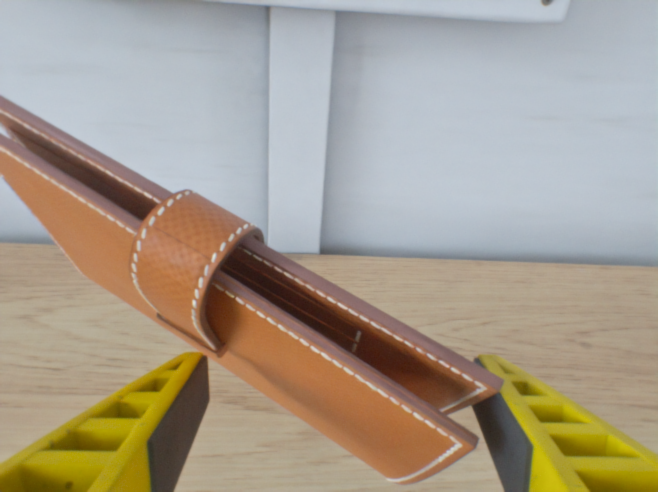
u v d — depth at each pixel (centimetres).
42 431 28.1
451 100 39.5
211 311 11.9
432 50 37.6
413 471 12.5
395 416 10.5
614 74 39.0
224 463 27.3
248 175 42.0
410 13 31.7
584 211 44.9
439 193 43.5
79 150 11.6
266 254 10.9
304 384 12.1
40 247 41.4
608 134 41.4
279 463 27.5
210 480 26.5
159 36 36.4
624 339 37.4
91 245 13.9
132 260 10.5
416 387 13.2
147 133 39.9
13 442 27.5
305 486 26.6
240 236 10.5
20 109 11.9
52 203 12.9
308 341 10.3
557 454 8.5
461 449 9.9
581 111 40.4
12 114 11.9
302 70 36.2
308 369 11.2
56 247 41.6
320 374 11.1
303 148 39.1
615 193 44.1
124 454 8.4
